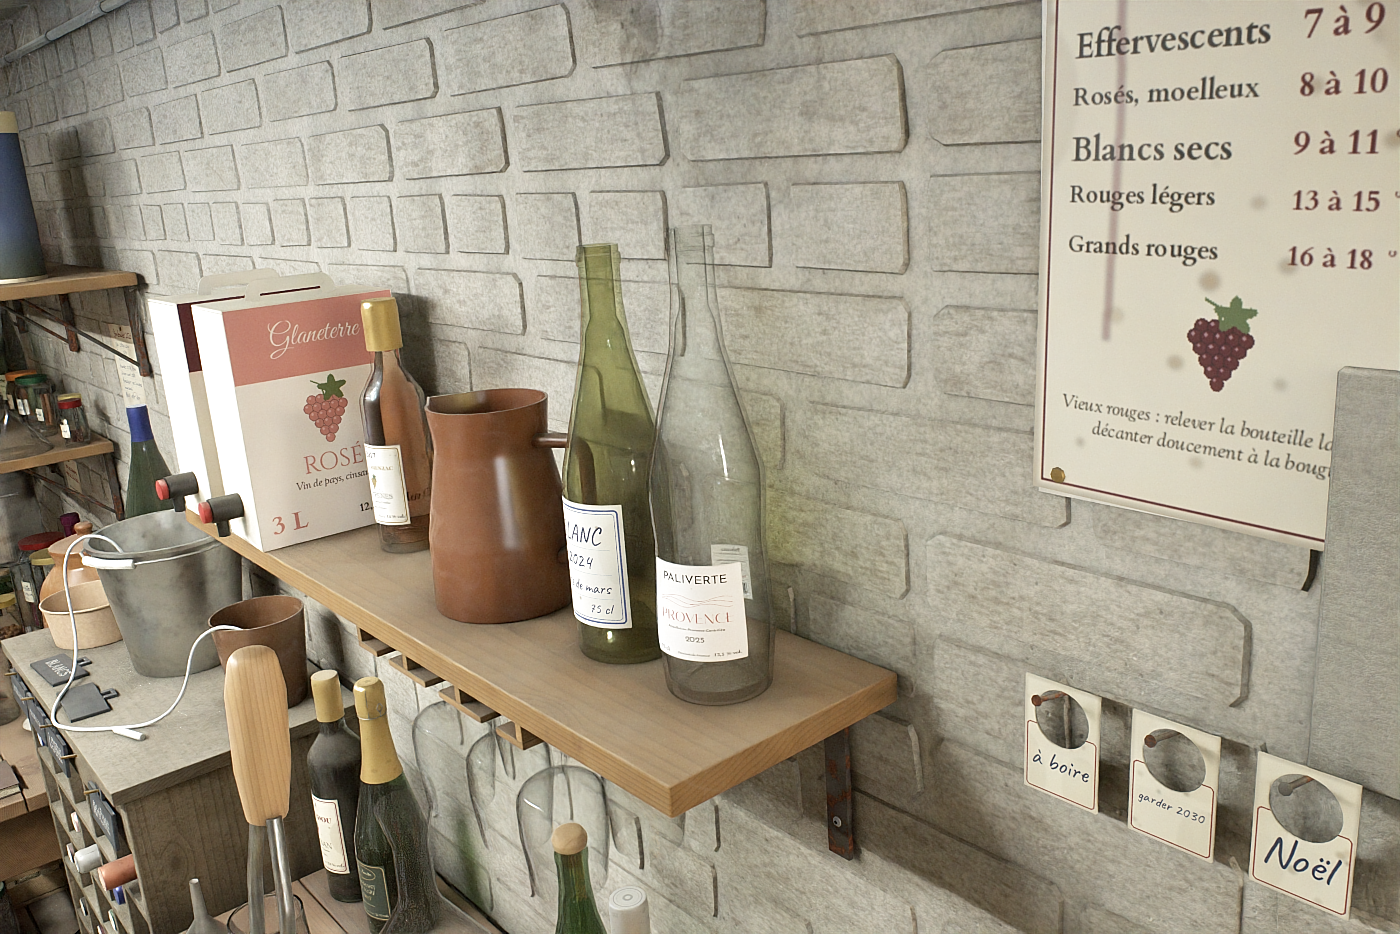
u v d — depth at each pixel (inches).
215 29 59.31
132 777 55.94
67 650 72.07
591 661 33.40
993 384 27.09
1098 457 25.25
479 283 44.22
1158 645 25.27
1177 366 23.40
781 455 33.35
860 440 30.79
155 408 84.02
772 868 38.11
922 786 32.01
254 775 24.47
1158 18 22.14
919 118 27.20
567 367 40.87
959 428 28.19
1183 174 22.44
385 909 54.34
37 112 91.00
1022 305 26.18
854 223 29.25
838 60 28.62
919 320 28.53
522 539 36.19
